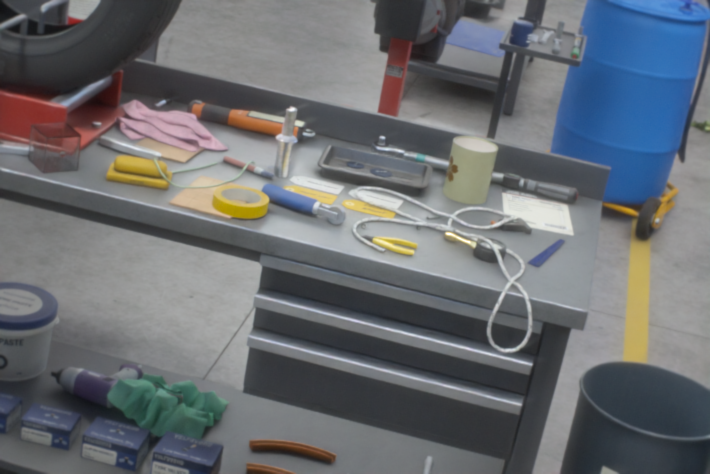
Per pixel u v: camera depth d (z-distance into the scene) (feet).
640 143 17.741
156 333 13.143
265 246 8.505
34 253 14.307
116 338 12.908
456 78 22.069
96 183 8.747
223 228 8.521
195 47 22.668
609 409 10.545
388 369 8.703
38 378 10.891
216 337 13.284
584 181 10.107
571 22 29.745
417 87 22.703
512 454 8.835
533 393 8.646
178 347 12.961
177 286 14.178
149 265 14.530
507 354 8.523
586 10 17.855
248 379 9.044
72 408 10.566
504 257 8.736
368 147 10.338
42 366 10.951
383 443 10.904
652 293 16.215
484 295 8.315
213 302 13.979
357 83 22.305
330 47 24.136
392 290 8.471
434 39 16.528
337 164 9.836
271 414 11.022
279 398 9.115
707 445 9.572
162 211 8.568
